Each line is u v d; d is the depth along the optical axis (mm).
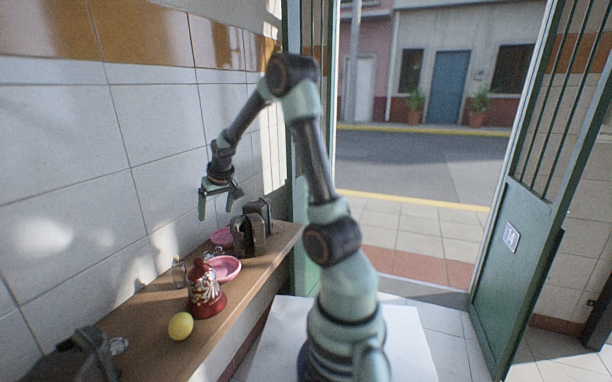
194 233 1004
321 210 411
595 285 1473
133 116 728
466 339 1593
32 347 584
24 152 531
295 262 1523
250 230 1004
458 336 1612
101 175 671
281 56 385
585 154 915
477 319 1612
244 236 971
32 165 545
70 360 456
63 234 612
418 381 535
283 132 1586
